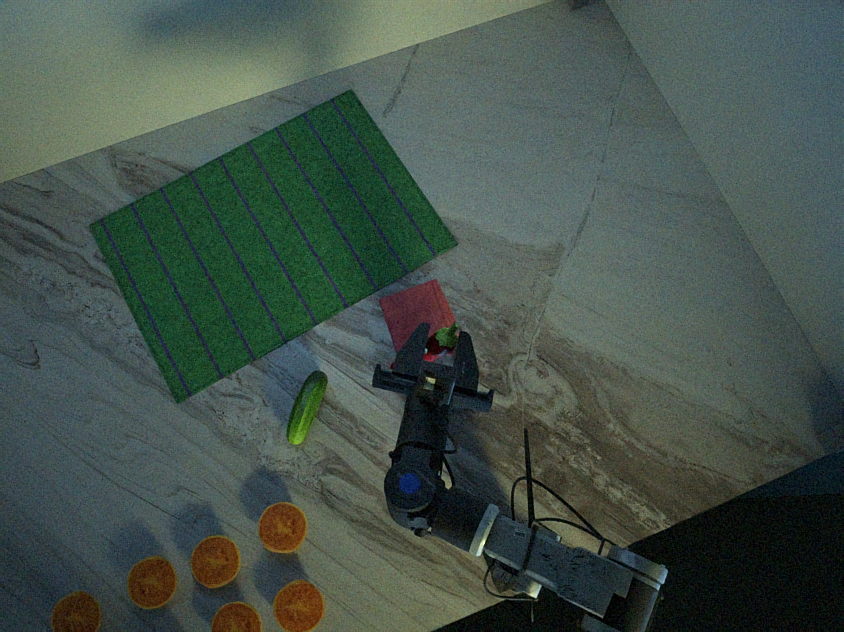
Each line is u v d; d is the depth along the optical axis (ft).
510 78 4.443
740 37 3.523
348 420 3.739
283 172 4.208
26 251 4.055
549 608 6.187
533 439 3.707
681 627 6.132
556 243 4.073
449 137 4.302
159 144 4.286
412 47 4.520
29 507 3.587
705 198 4.170
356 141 4.277
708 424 3.732
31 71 3.494
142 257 4.029
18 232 4.094
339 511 3.587
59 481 3.631
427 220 4.105
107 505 3.593
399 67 4.469
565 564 2.204
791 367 3.833
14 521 3.564
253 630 3.327
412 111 4.362
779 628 6.124
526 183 4.199
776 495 5.480
